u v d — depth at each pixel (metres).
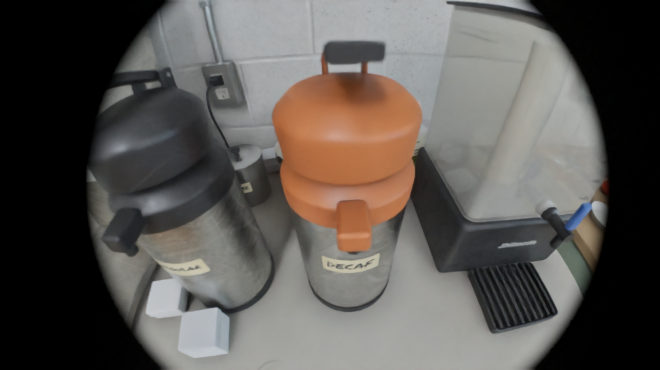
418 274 0.429
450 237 0.368
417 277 0.425
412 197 0.560
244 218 0.309
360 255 0.258
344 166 0.178
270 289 0.408
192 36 0.520
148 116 0.175
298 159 0.189
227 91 0.582
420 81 0.640
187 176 0.222
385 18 0.529
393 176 0.220
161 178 0.194
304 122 0.170
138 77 0.186
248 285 0.350
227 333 0.341
